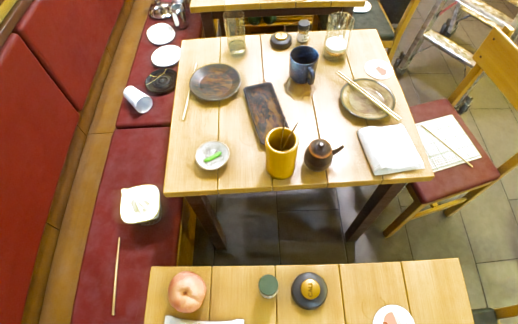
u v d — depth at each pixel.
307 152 0.737
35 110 0.870
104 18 1.297
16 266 0.761
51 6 0.929
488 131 1.645
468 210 1.417
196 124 0.867
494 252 1.306
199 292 0.578
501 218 1.385
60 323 0.876
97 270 0.923
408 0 1.935
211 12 1.229
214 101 0.908
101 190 1.066
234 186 0.762
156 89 1.289
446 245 1.340
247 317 0.611
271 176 0.768
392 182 0.769
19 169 0.798
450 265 0.640
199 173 0.786
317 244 1.375
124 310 0.861
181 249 1.128
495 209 1.411
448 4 2.279
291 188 0.771
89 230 0.993
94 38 1.216
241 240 1.399
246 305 0.623
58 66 0.981
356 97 0.880
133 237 0.974
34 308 0.870
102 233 0.984
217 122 0.868
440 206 1.229
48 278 0.948
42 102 0.902
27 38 0.830
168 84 1.301
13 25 0.786
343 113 0.864
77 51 1.094
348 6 1.166
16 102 0.790
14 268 0.752
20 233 0.788
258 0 1.165
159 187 1.062
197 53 1.021
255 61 0.988
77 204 1.082
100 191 1.064
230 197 1.511
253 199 1.500
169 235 0.973
